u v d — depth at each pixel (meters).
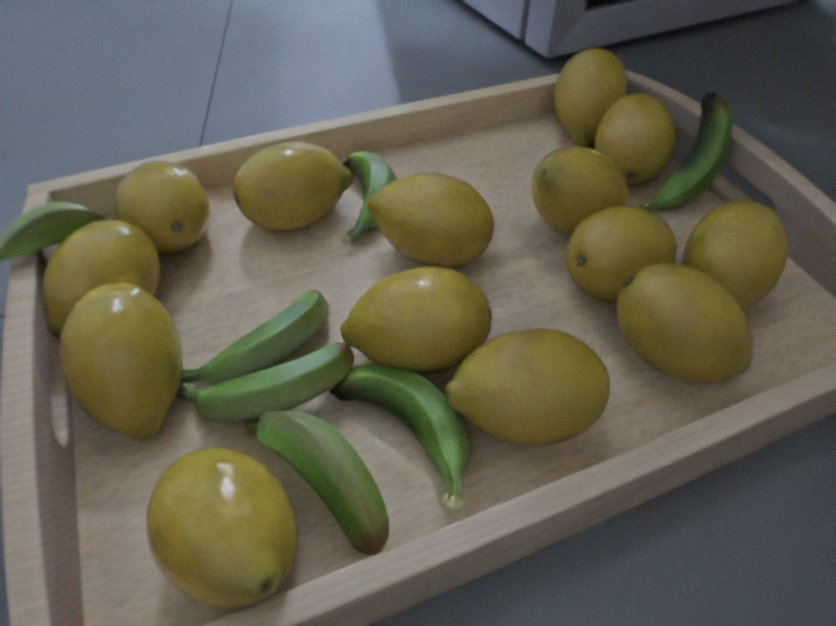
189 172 0.399
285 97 0.589
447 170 0.485
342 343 0.330
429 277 0.320
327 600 0.238
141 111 0.571
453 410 0.307
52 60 0.644
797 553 0.295
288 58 0.645
